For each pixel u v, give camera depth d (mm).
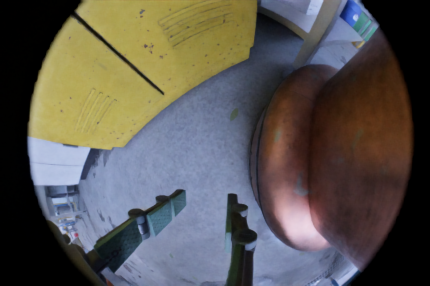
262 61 375
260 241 280
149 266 290
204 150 353
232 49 280
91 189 427
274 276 217
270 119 172
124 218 355
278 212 133
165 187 351
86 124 152
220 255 286
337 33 130
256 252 271
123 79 168
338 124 75
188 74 293
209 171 341
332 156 80
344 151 62
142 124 381
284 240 127
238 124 351
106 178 403
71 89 61
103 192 397
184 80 330
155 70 213
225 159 341
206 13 136
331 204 67
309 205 115
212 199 327
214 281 250
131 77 181
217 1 112
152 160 372
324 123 102
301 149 131
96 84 117
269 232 283
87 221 420
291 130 141
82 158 301
